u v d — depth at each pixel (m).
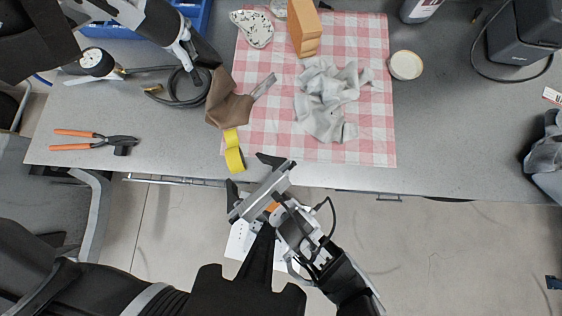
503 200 0.452
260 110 0.506
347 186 0.462
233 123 0.479
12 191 0.885
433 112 0.504
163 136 0.493
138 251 1.260
